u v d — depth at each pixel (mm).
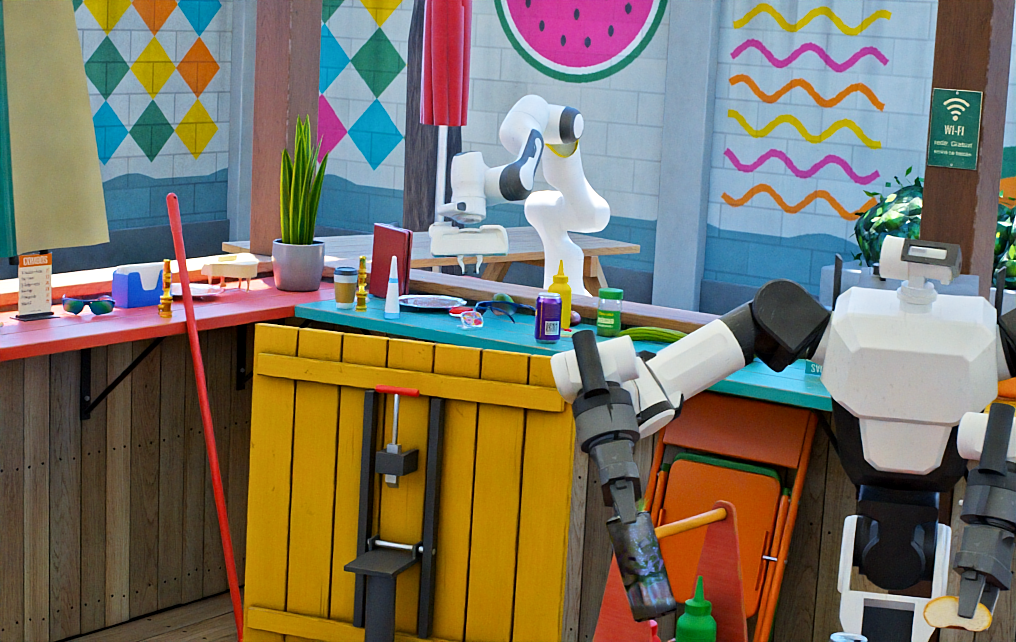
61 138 2937
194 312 5067
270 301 5304
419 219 10221
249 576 4070
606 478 2728
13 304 4986
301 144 5410
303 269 5469
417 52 10089
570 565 5325
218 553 5759
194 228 12812
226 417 5706
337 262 5763
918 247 3044
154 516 5519
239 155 12961
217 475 4941
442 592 3918
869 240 10016
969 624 2572
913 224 9861
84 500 5287
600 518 5250
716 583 3055
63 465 5207
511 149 5259
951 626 2597
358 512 3964
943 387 3033
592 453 2787
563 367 2832
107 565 5391
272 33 5722
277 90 5735
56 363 5137
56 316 4883
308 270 5476
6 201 2811
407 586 3944
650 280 11493
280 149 5492
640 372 3076
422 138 10150
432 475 3864
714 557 3053
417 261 7746
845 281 10038
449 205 4986
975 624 2571
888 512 3164
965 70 4497
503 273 8903
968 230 4538
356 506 3964
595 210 5577
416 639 3928
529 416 3811
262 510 4042
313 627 4008
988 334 3026
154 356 5431
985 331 3025
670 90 11183
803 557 4903
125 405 5364
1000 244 9670
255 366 4010
